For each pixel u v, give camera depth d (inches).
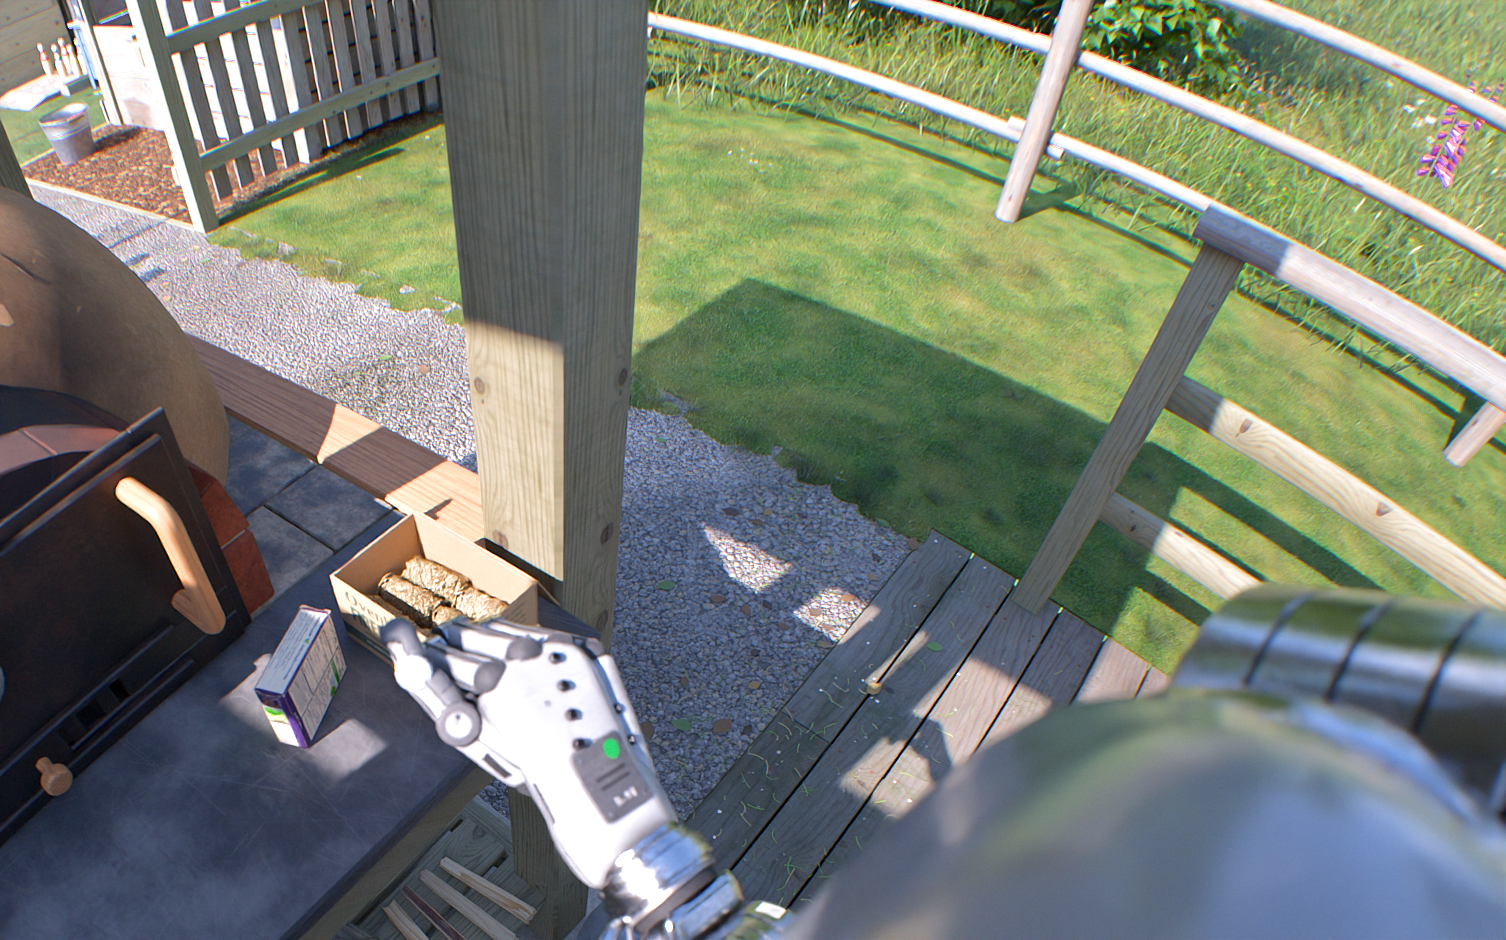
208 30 97.28
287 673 25.05
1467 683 4.45
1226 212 40.37
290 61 110.51
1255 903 2.38
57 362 24.62
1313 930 2.24
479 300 21.06
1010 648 70.35
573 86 15.04
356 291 103.86
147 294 30.84
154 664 26.95
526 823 46.81
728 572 75.96
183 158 106.40
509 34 14.28
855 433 84.55
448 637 18.82
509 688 16.71
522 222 18.11
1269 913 2.34
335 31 111.65
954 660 70.04
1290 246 38.53
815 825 63.67
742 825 64.08
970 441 83.58
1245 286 101.34
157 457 22.21
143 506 21.28
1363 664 5.23
